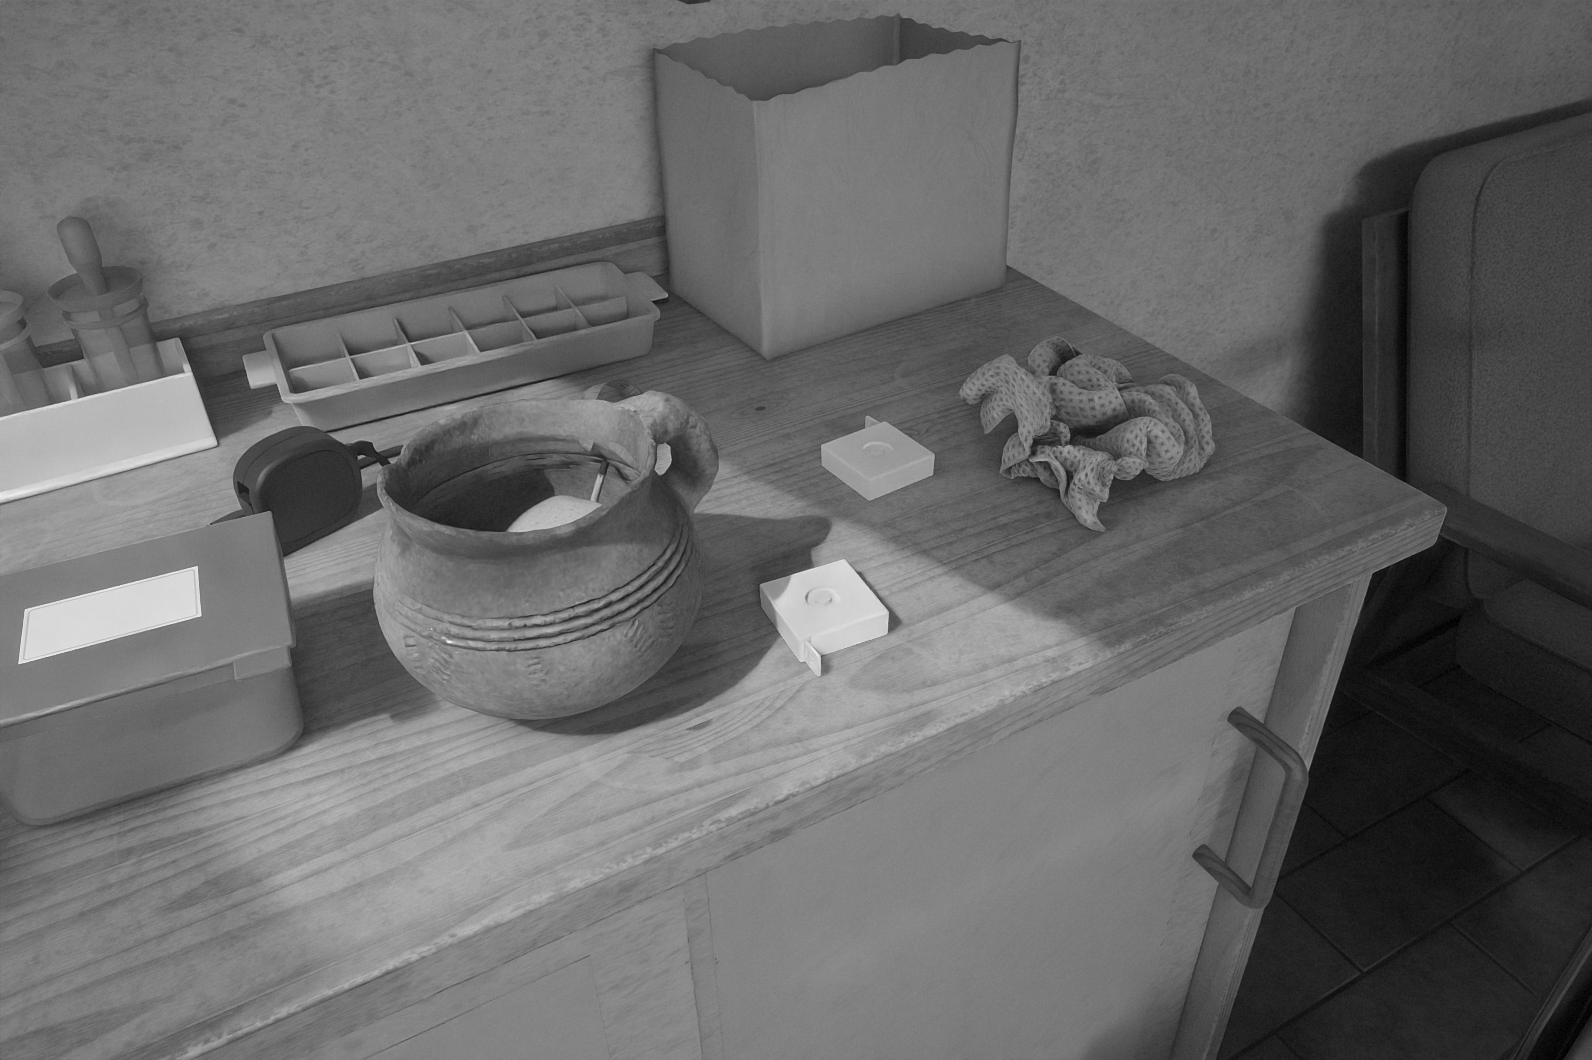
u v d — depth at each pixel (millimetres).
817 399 800
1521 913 1482
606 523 483
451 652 486
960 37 882
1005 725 569
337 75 802
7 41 706
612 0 866
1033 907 793
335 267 864
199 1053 422
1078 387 722
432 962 457
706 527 679
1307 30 1223
